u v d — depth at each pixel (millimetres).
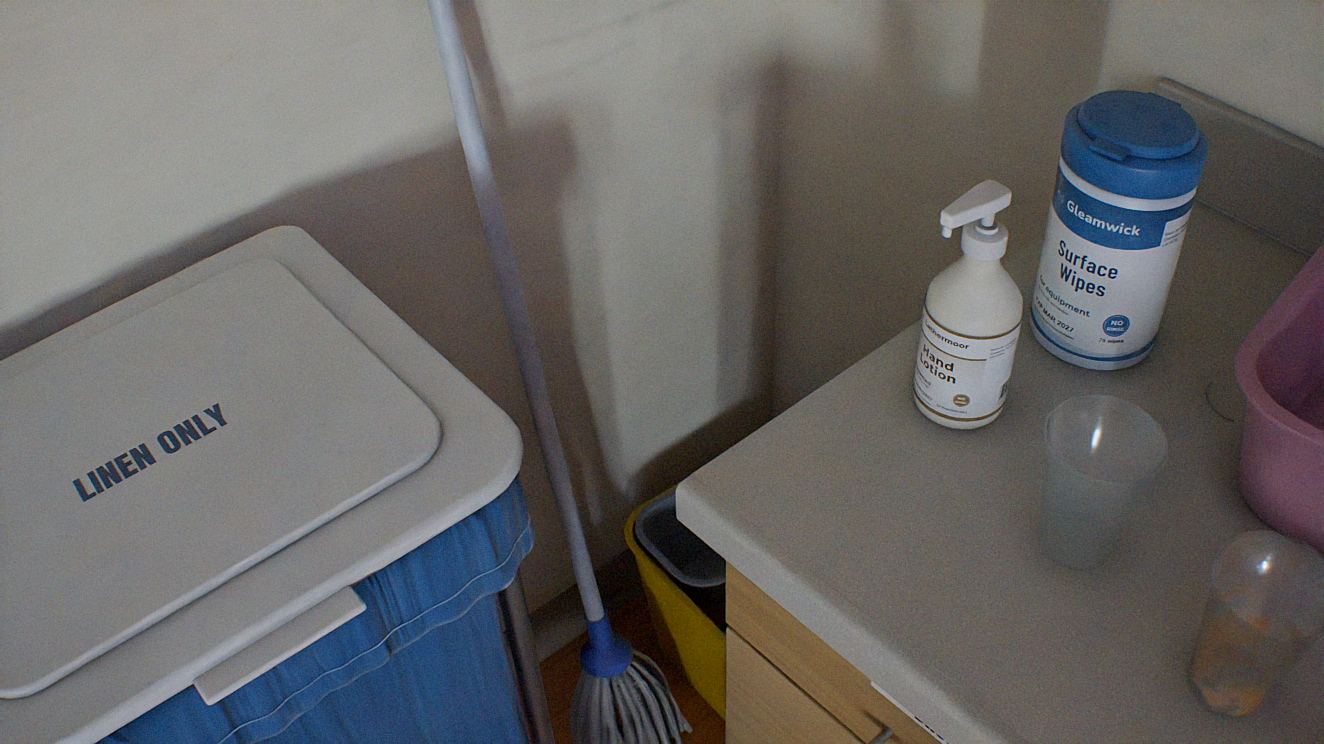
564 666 1764
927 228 1424
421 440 817
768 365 1822
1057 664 693
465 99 1086
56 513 772
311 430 829
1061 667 691
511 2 1164
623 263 1478
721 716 1678
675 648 1695
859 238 1534
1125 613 718
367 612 774
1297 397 852
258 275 977
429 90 1151
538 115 1264
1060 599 730
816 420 867
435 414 843
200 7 943
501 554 841
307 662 758
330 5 1028
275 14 995
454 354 1356
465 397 861
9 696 659
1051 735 655
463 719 981
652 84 1357
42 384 879
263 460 807
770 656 924
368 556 749
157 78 948
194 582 724
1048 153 1222
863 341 1627
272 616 714
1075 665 691
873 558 765
